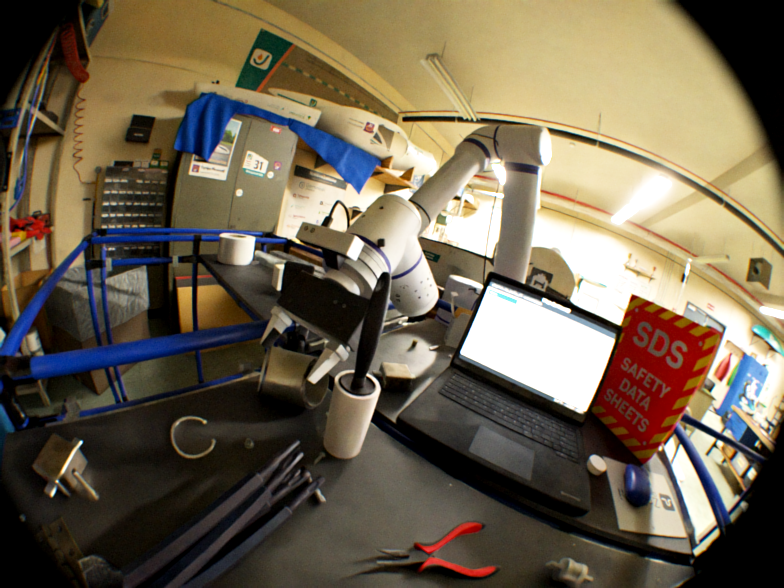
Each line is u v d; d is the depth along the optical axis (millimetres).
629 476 207
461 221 6451
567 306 420
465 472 279
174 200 1234
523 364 445
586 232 4511
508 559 143
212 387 308
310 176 2566
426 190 587
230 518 121
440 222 5238
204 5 733
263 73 1571
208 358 1569
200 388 306
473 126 3386
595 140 1745
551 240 5101
